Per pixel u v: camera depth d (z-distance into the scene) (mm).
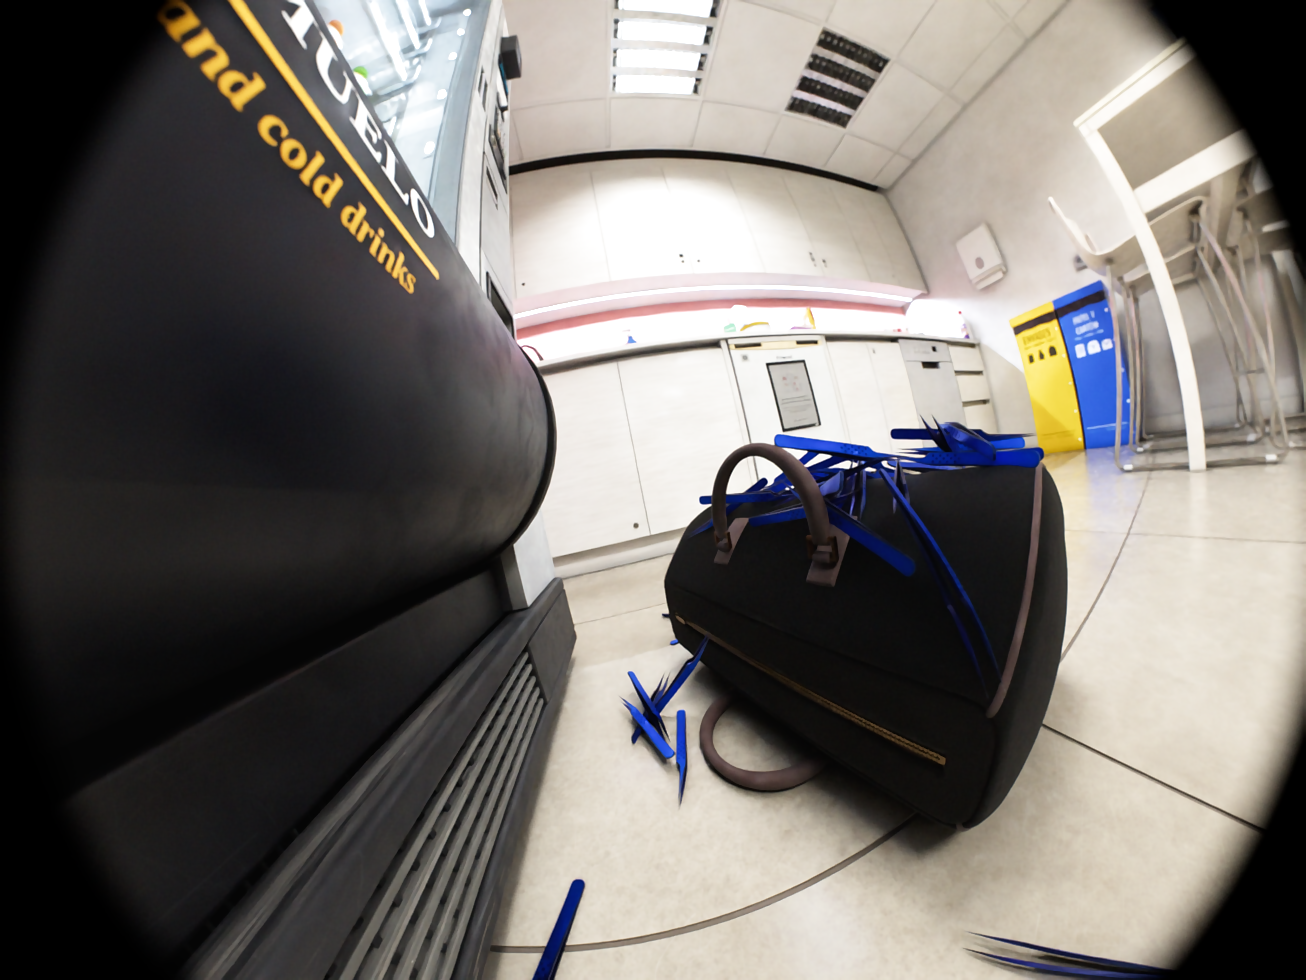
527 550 395
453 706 152
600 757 266
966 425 1526
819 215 1686
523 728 228
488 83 313
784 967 67
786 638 204
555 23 598
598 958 84
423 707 150
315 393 54
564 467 1175
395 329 79
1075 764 77
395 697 137
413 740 117
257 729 51
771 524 283
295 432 51
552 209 1424
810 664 183
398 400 90
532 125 1112
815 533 197
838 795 165
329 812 61
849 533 180
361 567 99
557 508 1170
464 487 162
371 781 84
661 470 1228
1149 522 198
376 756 101
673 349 1287
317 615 85
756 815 171
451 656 210
